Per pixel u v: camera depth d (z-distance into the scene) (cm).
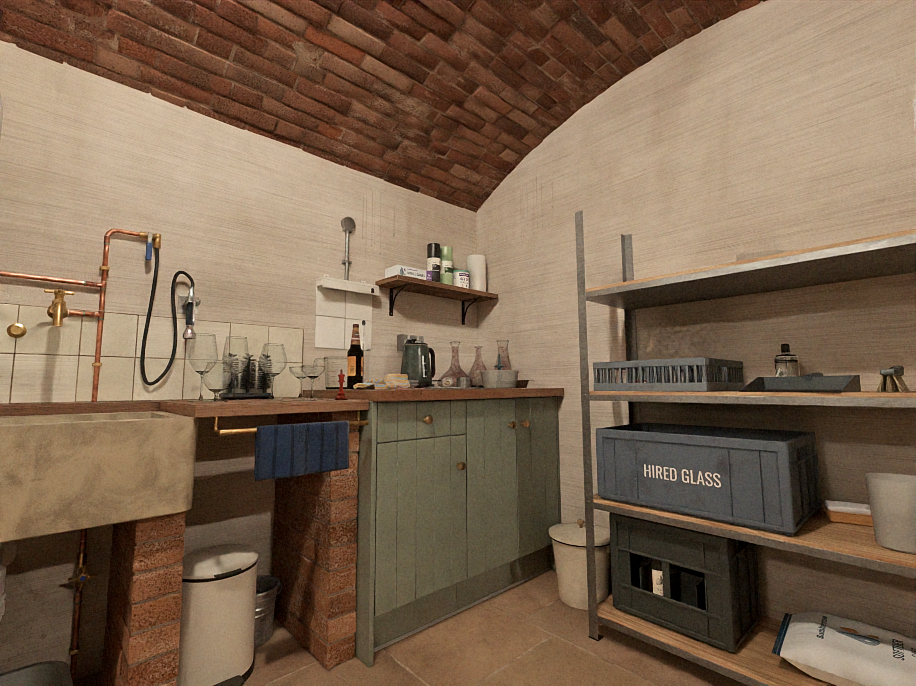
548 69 205.2
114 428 110.5
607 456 165.8
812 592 151.5
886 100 146.1
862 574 142.7
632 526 162.2
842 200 152.6
